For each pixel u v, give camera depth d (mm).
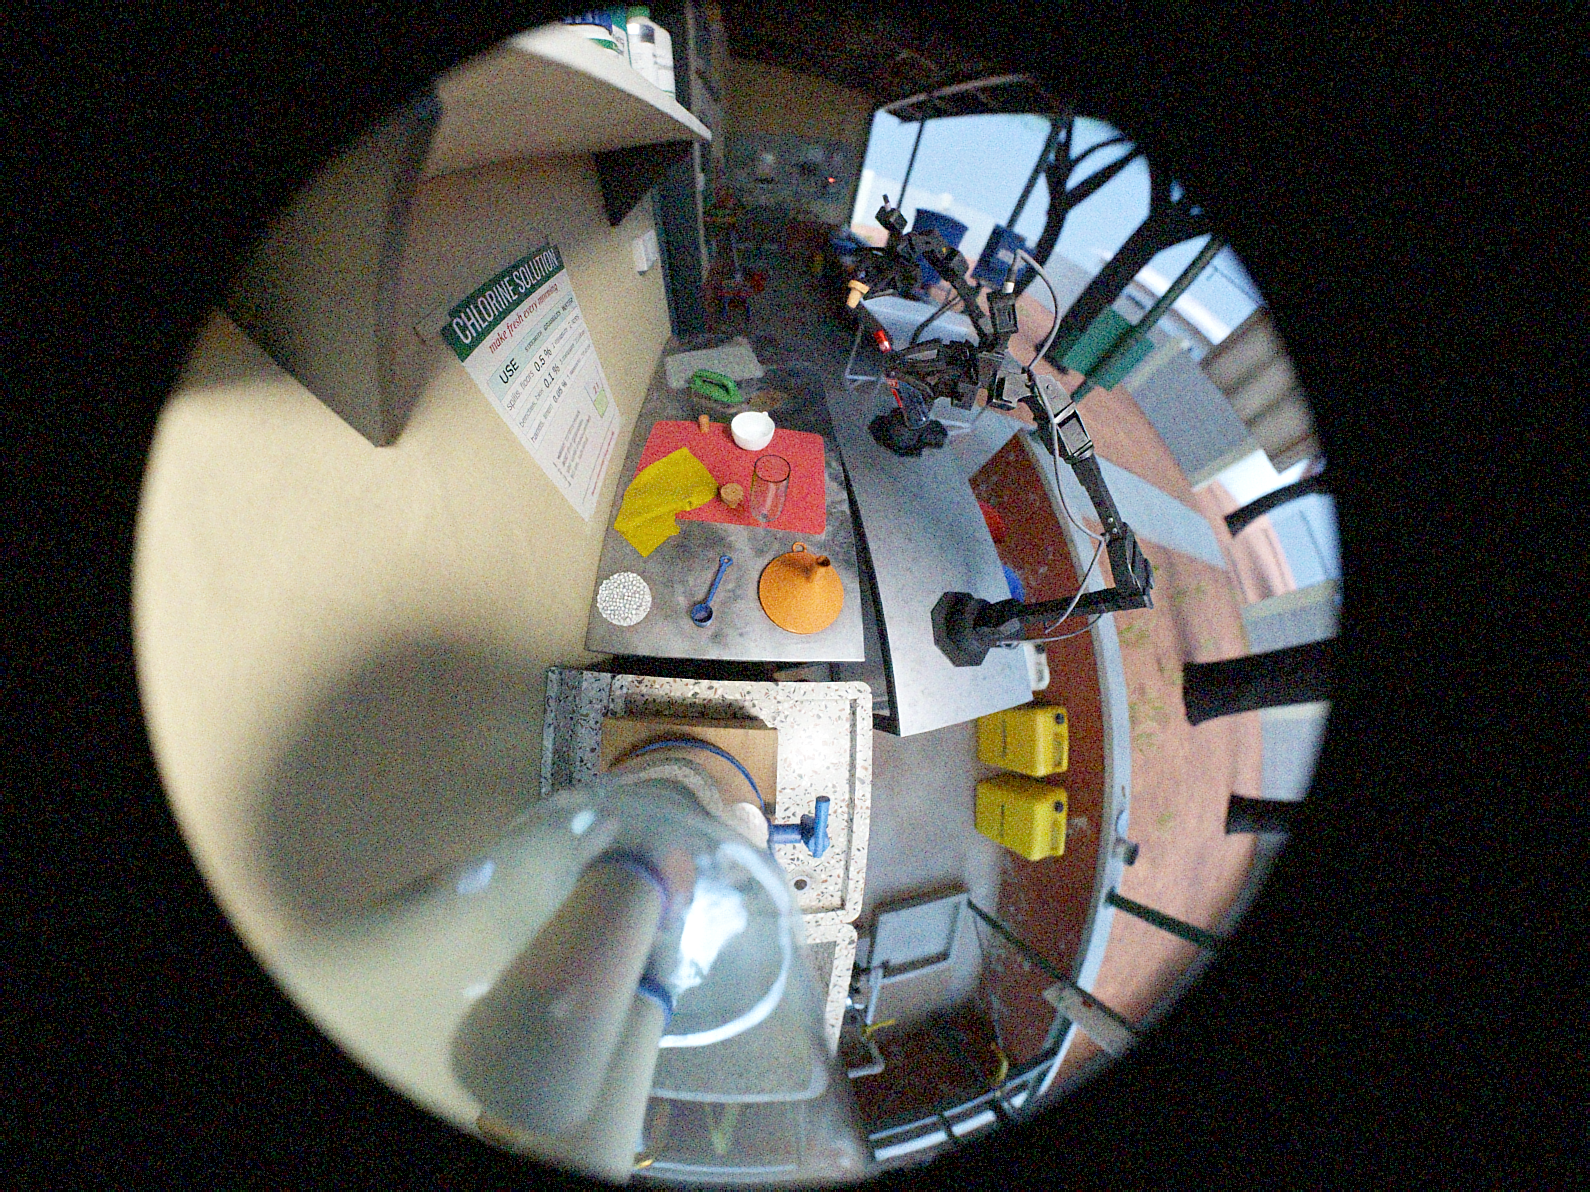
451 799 194
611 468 594
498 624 298
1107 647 701
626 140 148
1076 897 485
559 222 220
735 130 1404
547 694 387
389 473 145
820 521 594
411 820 144
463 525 236
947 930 793
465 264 137
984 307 3098
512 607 324
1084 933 365
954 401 261
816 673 1257
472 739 240
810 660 512
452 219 97
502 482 286
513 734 309
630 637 521
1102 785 587
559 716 393
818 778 449
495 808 252
